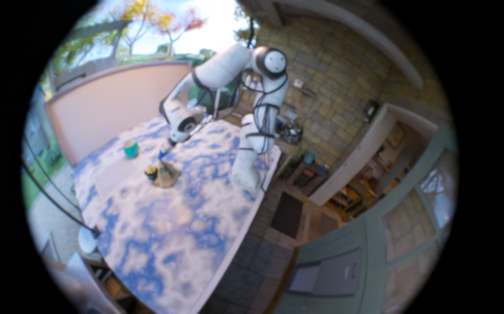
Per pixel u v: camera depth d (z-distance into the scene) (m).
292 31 0.854
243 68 0.333
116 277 0.313
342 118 1.278
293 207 1.824
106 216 0.347
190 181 0.672
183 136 0.515
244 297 0.804
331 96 1.203
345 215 1.877
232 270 1.019
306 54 1.010
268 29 0.957
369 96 0.867
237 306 0.711
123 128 0.767
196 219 0.532
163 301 0.216
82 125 0.353
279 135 1.386
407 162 0.725
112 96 0.508
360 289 0.213
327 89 1.173
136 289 0.201
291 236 1.457
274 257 1.211
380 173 1.364
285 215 1.689
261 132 0.455
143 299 0.182
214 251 0.449
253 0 0.469
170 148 0.528
